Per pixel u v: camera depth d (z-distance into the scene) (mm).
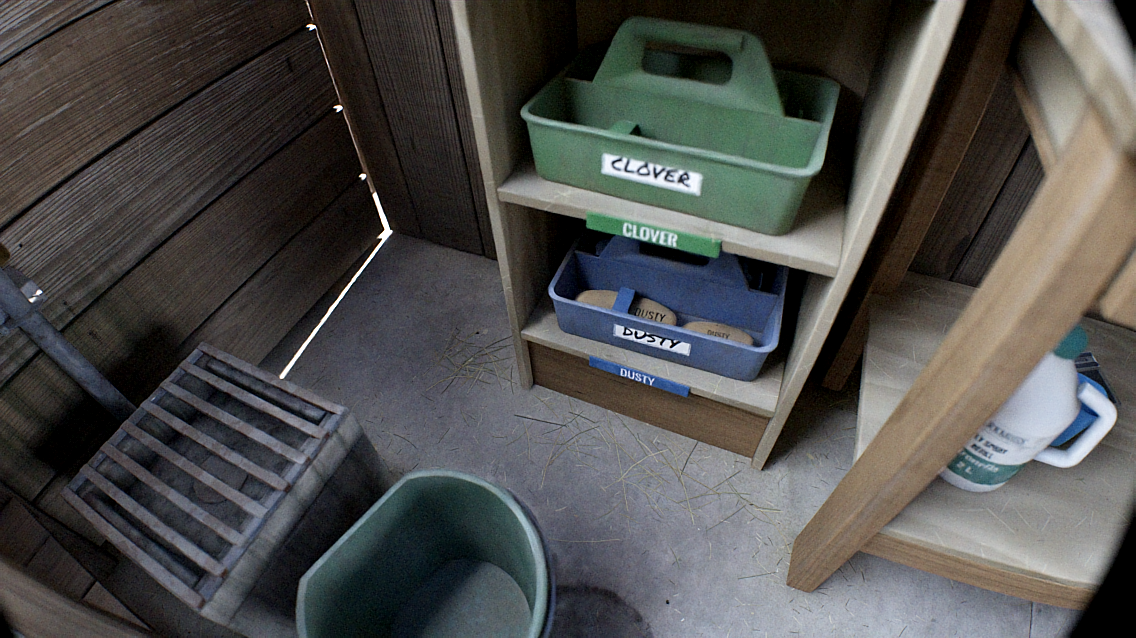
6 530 689
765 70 652
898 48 568
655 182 697
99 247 850
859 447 721
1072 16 313
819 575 784
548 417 1120
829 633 801
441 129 1209
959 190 817
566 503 993
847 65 760
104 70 782
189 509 684
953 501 653
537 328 1028
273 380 826
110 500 757
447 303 1365
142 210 906
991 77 614
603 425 1098
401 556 810
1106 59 261
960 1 402
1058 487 641
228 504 765
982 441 597
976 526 626
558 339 1006
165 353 1016
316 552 792
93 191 818
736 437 995
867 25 712
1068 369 525
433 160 1288
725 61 795
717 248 687
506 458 1063
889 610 812
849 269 628
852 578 855
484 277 1420
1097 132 299
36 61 684
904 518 647
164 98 889
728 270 905
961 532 624
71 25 717
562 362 1070
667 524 951
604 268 1019
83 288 839
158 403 823
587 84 786
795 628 813
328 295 1417
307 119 1199
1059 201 340
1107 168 282
